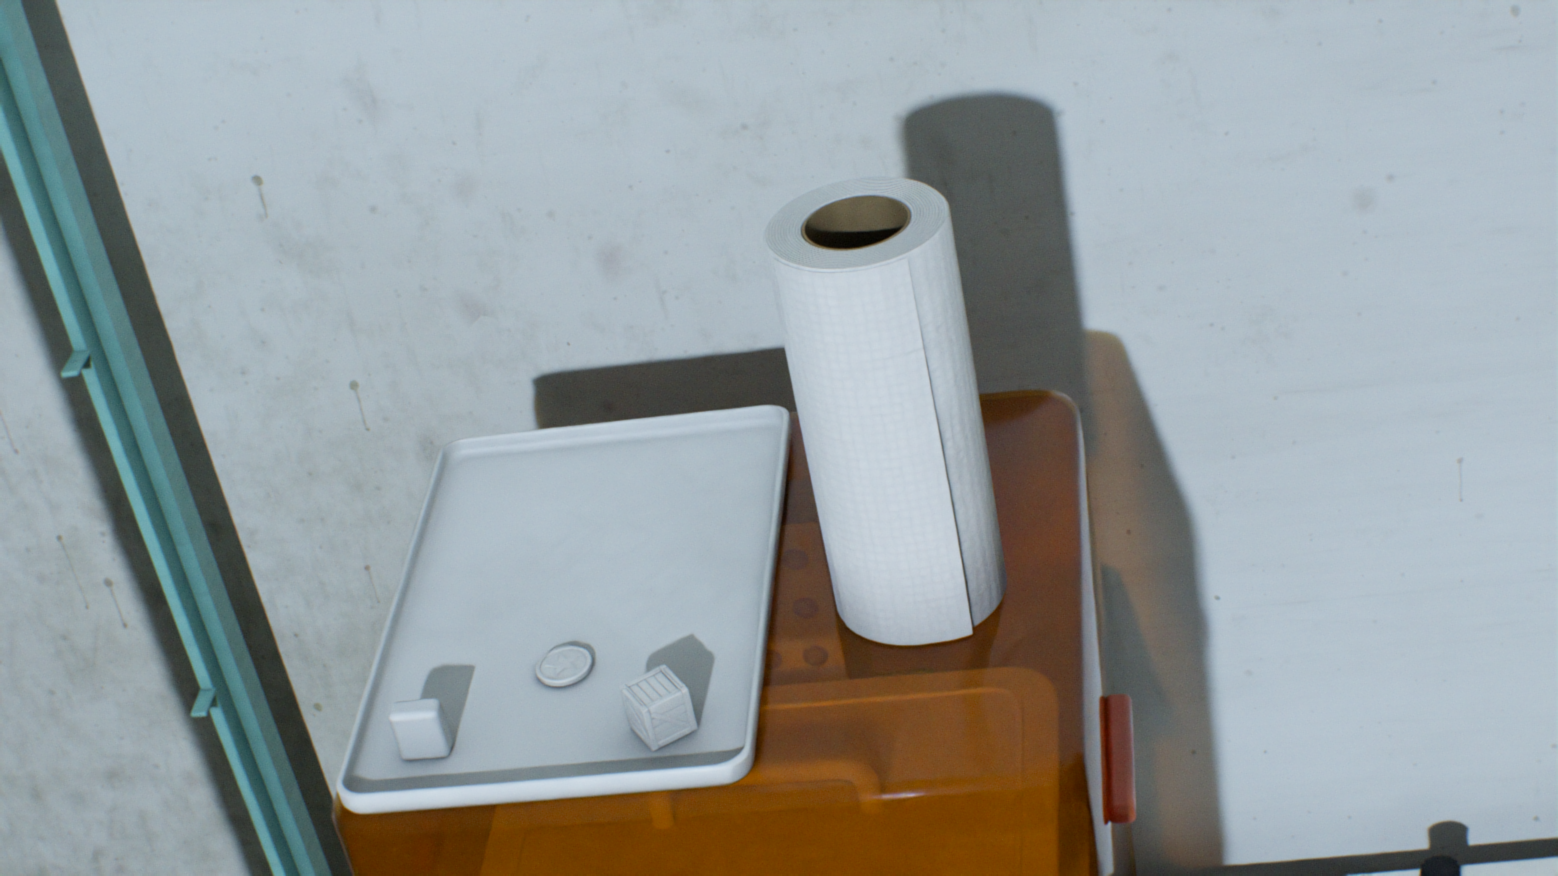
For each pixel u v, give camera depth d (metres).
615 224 1.416
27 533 1.570
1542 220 1.371
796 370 1.045
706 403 1.478
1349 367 1.433
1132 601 1.537
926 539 1.069
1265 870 1.653
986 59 1.343
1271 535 1.502
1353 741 1.587
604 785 1.046
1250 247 1.394
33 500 1.555
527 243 1.427
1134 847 1.650
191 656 1.494
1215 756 1.601
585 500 1.230
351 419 1.503
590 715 1.093
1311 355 1.430
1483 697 1.560
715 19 1.341
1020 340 1.439
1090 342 1.436
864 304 1.006
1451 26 1.311
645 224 1.414
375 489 1.531
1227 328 1.425
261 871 1.722
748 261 1.423
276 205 1.424
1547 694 1.555
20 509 1.560
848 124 1.370
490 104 1.379
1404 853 1.637
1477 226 1.376
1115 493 1.493
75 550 1.575
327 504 1.540
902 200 1.037
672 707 1.061
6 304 1.475
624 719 1.087
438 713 1.073
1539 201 1.365
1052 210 1.391
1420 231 1.381
